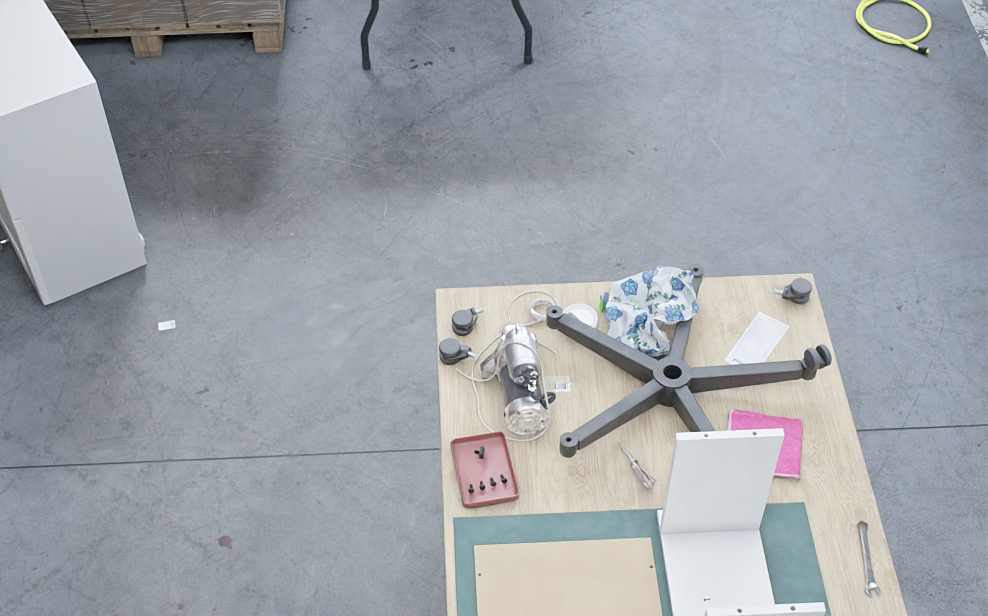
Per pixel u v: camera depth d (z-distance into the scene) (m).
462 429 3.007
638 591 2.736
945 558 3.752
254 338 4.288
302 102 5.013
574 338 3.105
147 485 3.937
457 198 4.680
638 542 2.808
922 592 3.685
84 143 4.044
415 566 3.755
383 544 3.801
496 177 4.745
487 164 4.788
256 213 4.645
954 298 4.361
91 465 3.984
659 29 5.264
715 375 3.004
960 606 3.657
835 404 3.039
